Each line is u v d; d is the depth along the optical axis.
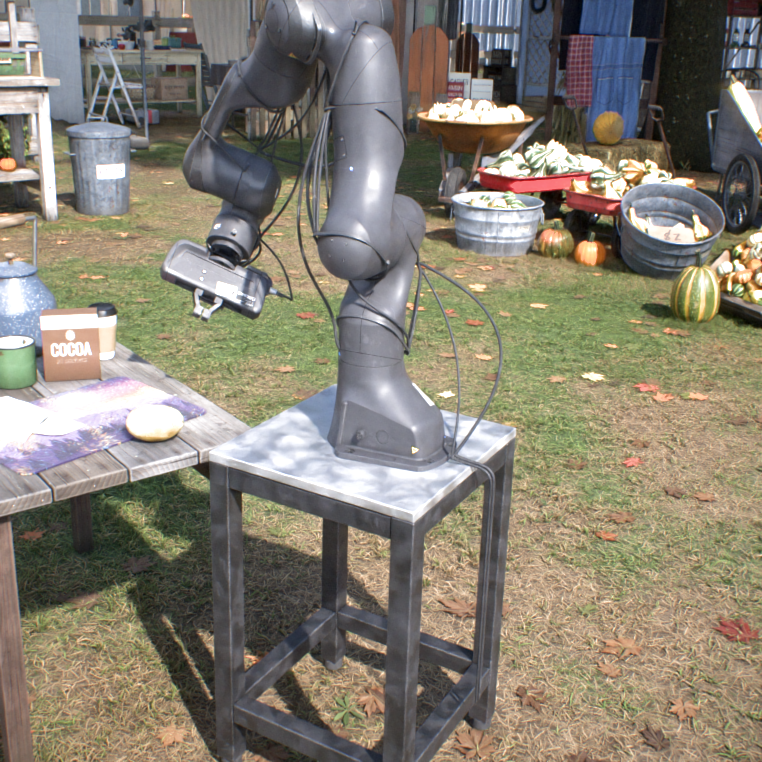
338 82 1.511
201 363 3.912
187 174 1.845
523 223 5.801
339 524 2.010
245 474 1.625
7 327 2.125
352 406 1.636
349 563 2.542
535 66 15.437
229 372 3.815
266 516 2.762
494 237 5.803
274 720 1.748
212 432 1.817
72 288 4.867
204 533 2.632
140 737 1.912
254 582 2.436
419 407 1.638
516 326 4.517
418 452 1.618
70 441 1.751
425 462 1.619
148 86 12.225
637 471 3.105
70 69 11.002
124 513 2.739
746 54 19.394
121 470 1.658
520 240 5.844
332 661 2.111
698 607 2.402
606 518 2.807
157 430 1.739
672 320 4.640
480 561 1.855
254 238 1.927
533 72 15.354
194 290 1.886
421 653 1.985
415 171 8.863
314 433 1.735
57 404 1.909
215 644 1.763
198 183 1.850
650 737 1.956
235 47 13.359
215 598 1.733
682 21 9.246
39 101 6.134
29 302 2.140
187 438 1.788
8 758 1.712
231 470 1.638
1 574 1.604
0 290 2.128
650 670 2.164
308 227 6.432
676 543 2.693
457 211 5.911
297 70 1.666
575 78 8.606
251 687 1.833
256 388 3.678
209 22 13.069
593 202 5.798
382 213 1.521
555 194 6.955
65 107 11.296
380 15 1.579
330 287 5.049
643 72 8.670
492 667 1.915
